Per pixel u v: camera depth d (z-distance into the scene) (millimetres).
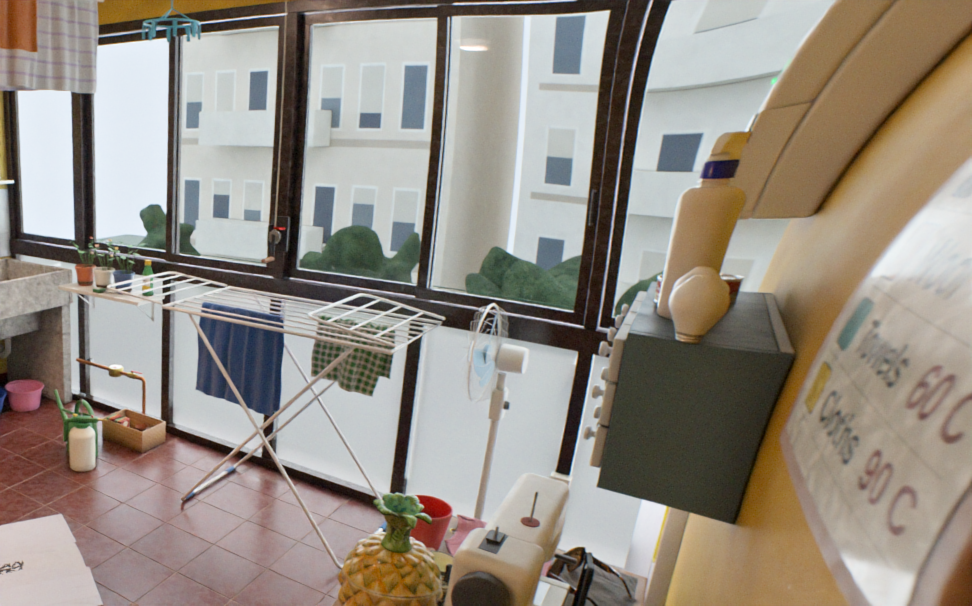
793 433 600
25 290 3975
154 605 2546
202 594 2606
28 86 2407
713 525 1046
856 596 423
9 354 4714
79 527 3053
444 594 1274
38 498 3294
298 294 3269
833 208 991
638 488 921
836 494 472
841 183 1041
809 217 1128
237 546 2909
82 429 3511
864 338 528
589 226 2415
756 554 720
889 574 395
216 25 3282
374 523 3073
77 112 3982
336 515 3142
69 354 4382
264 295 3393
